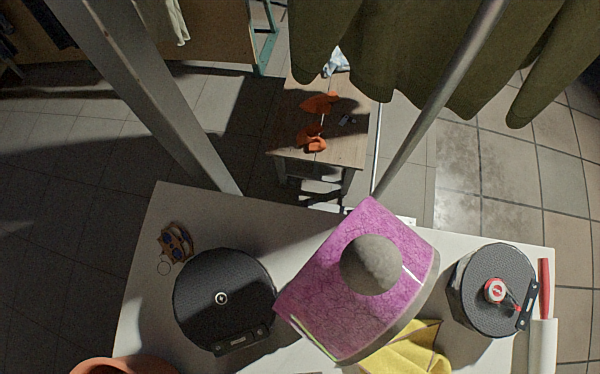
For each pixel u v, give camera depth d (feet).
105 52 0.753
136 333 1.427
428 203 4.287
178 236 1.586
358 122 3.443
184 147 1.382
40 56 4.722
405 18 1.468
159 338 1.425
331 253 0.702
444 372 1.327
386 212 0.861
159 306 1.483
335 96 3.481
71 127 4.767
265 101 4.855
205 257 1.375
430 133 4.678
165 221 1.641
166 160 4.509
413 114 4.793
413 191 4.348
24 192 4.327
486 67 1.605
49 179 4.412
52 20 3.223
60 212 4.209
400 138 4.638
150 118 1.144
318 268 0.706
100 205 4.258
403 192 4.342
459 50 1.241
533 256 1.567
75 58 4.802
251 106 4.824
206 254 1.379
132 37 0.791
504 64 1.501
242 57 4.503
